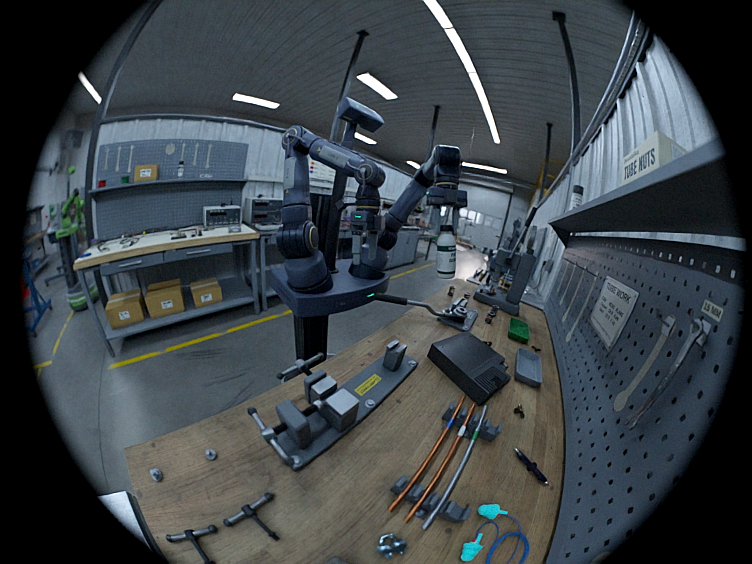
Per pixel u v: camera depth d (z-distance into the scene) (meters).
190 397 0.788
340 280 0.771
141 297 0.973
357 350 0.542
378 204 0.492
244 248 2.111
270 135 1.856
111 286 0.766
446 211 11.935
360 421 0.335
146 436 0.342
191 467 0.120
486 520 0.130
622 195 0.164
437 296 1.005
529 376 0.494
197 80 2.143
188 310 1.308
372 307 2.574
